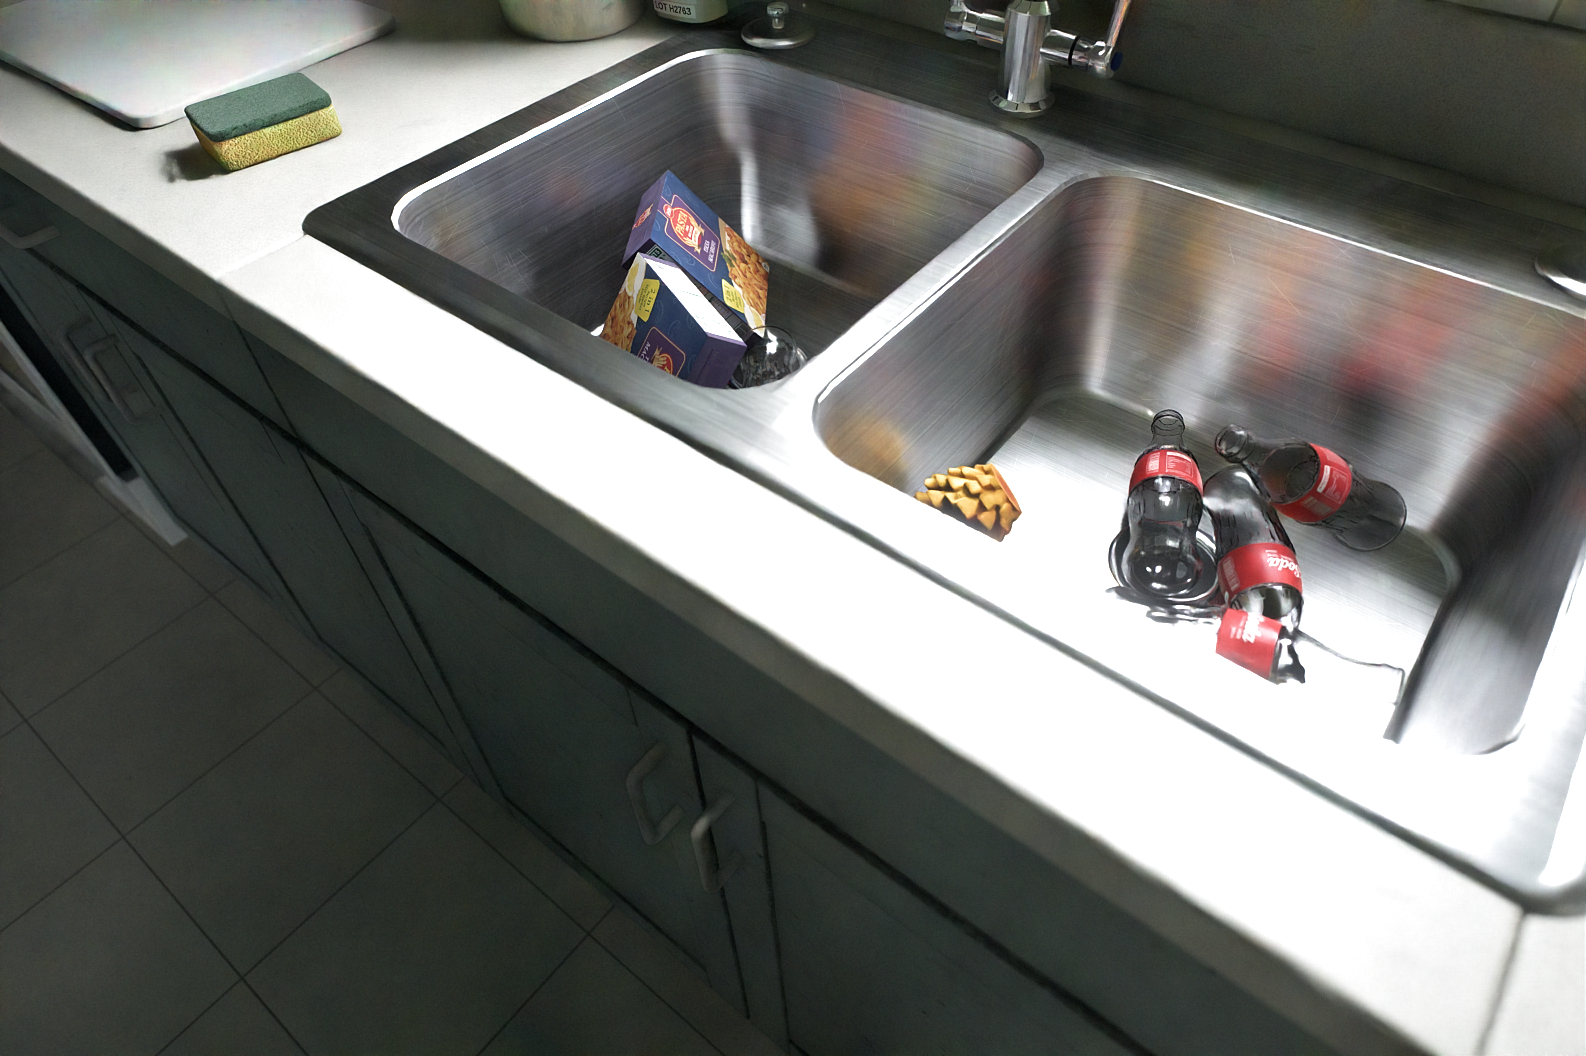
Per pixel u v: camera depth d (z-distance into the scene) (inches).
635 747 29.53
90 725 58.67
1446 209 26.59
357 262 26.22
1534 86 25.66
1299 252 26.74
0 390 68.11
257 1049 46.42
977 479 26.67
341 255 26.47
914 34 35.55
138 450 56.19
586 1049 46.11
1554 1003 13.22
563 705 31.77
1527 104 25.98
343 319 24.48
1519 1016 13.12
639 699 26.10
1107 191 28.80
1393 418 27.62
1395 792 15.23
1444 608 26.89
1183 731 16.14
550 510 20.62
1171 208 28.28
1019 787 15.56
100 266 35.64
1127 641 17.27
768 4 37.39
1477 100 26.62
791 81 34.19
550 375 22.79
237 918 50.65
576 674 28.31
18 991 48.43
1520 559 22.62
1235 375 29.89
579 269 34.67
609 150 33.59
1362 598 27.26
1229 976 14.77
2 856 53.20
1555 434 24.63
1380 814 14.95
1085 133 29.97
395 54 35.43
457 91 33.21
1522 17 25.59
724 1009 47.16
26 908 51.24
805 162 35.79
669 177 34.59
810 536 19.23
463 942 49.57
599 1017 47.04
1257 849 14.77
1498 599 22.40
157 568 66.97
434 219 29.42
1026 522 29.46
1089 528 29.24
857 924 26.42
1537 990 13.34
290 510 40.12
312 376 27.69
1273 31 28.71
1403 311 25.91
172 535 65.23
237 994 48.12
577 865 46.46
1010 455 31.43
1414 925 13.96
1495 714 17.71
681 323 28.80
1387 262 25.50
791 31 34.99
